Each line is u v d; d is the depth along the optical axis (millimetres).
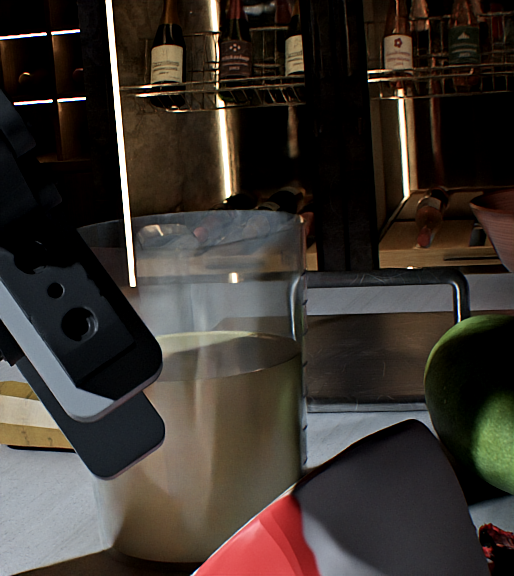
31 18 4021
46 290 287
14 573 554
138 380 289
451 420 591
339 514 425
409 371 779
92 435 372
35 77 4024
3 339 380
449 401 595
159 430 372
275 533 417
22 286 287
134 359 290
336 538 423
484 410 572
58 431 699
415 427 442
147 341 291
